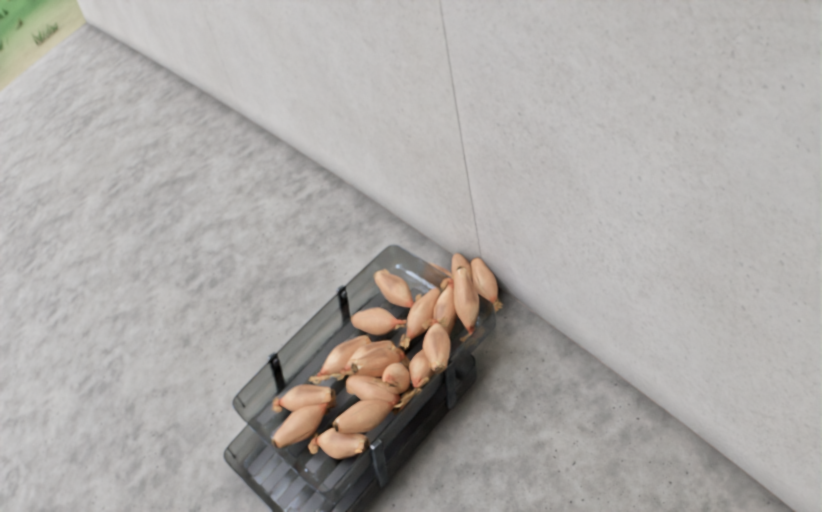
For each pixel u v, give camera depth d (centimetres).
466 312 93.5
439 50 77.1
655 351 90.5
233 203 125.6
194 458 96.7
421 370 88.9
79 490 94.7
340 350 92.0
